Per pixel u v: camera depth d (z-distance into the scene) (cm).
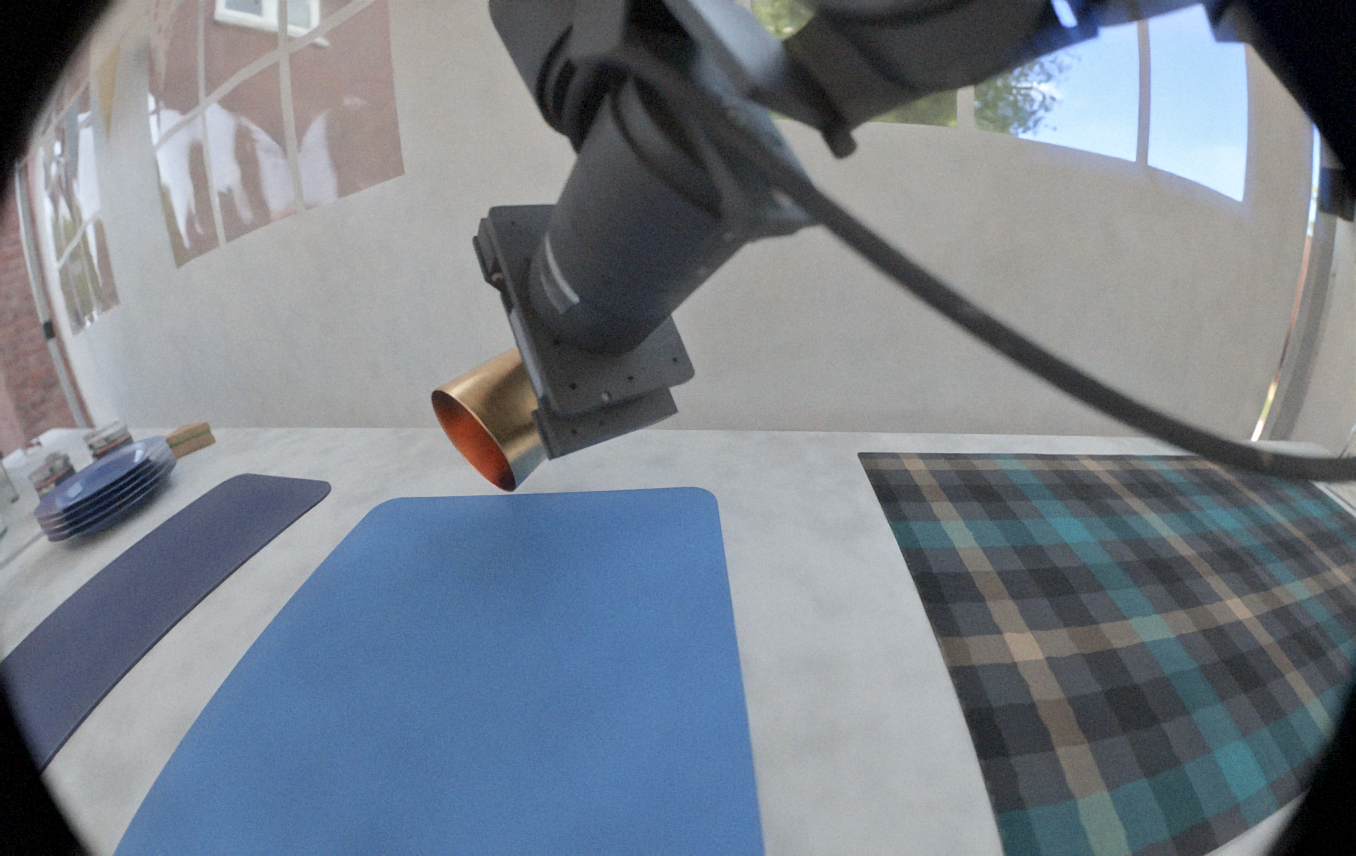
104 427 44.7
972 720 14.0
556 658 18.5
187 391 81.1
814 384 60.3
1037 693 14.3
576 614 20.9
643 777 13.5
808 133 45.6
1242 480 23.8
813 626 19.7
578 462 36.1
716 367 59.5
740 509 28.8
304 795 11.3
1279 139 24.3
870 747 14.0
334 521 29.2
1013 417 56.6
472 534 27.1
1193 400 48.4
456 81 44.7
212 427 85.4
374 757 13.4
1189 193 34.5
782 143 10.9
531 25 9.7
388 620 20.3
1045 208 43.0
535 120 46.5
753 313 55.8
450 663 18.0
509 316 17.6
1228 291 39.3
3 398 91.8
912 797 11.9
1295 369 36.4
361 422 74.4
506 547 25.9
